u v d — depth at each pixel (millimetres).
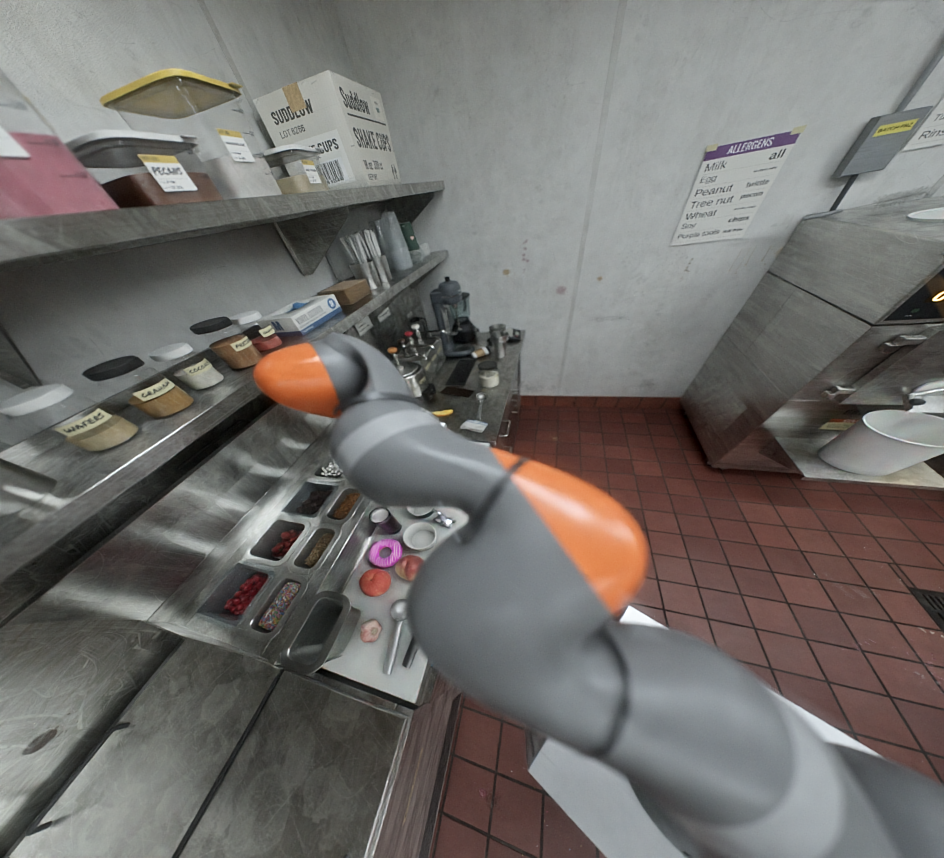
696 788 172
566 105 1151
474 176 1396
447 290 1506
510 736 1094
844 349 1020
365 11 1073
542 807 960
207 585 795
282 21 896
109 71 575
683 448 1996
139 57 613
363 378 403
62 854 516
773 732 183
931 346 919
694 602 1318
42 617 487
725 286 1542
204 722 626
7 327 497
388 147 998
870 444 1105
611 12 965
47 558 556
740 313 1605
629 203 1352
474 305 1958
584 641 226
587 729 186
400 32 1095
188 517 711
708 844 183
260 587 810
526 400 2609
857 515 1485
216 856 486
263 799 526
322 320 888
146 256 655
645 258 1518
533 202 1429
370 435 285
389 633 714
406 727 583
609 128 1176
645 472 1897
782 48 951
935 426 1088
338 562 801
